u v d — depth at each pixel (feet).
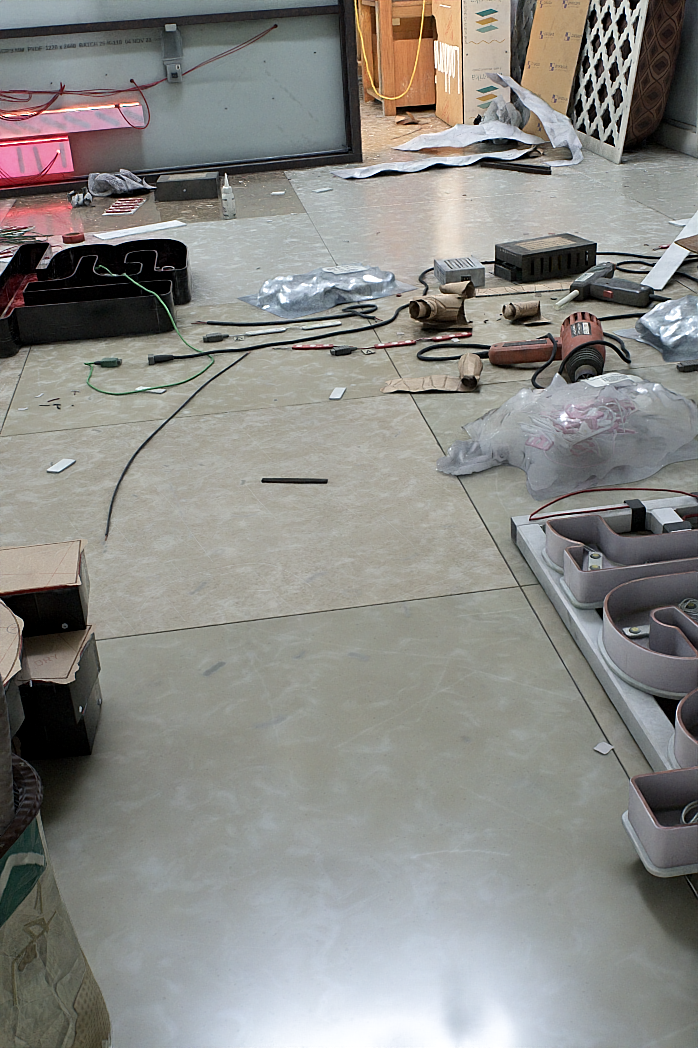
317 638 3.645
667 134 11.552
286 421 5.366
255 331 6.642
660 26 10.504
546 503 4.422
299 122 11.836
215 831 2.864
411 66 14.863
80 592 3.157
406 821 2.856
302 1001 2.383
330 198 10.209
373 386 5.728
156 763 3.122
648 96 10.937
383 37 14.633
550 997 2.355
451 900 2.610
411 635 3.628
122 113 11.221
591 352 5.489
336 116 11.901
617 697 3.186
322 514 4.451
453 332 6.451
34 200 10.997
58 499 4.725
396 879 2.680
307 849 2.787
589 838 2.764
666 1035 2.257
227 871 2.736
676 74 11.384
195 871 2.742
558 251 7.298
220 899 2.655
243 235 9.049
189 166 11.638
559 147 11.973
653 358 5.857
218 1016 2.361
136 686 3.462
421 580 3.941
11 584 3.137
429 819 2.857
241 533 4.345
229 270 8.052
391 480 4.699
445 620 3.697
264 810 2.924
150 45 11.193
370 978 2.426
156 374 6.096
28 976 1.474
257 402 5.619
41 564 3.232
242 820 2.895
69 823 2.923
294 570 4.058
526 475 4.665
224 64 11.428
